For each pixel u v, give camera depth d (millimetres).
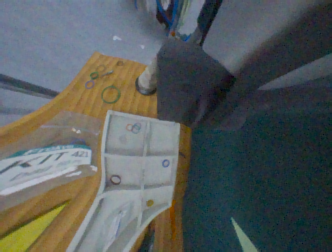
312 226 105
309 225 106
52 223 133
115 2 1263
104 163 163
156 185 236
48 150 128
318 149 101
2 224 123
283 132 111
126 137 232
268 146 117
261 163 120
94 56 207
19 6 723
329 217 101
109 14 1137
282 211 113
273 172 113
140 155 230
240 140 162
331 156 99
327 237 103
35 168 123
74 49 781
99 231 148
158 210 195
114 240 158
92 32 925
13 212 125
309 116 106
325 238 103
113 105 233
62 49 738
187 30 634
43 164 125
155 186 228
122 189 166
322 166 100
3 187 117
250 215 130
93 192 150
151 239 194
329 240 103
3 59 609
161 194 238
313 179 102
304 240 109
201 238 195
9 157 120
